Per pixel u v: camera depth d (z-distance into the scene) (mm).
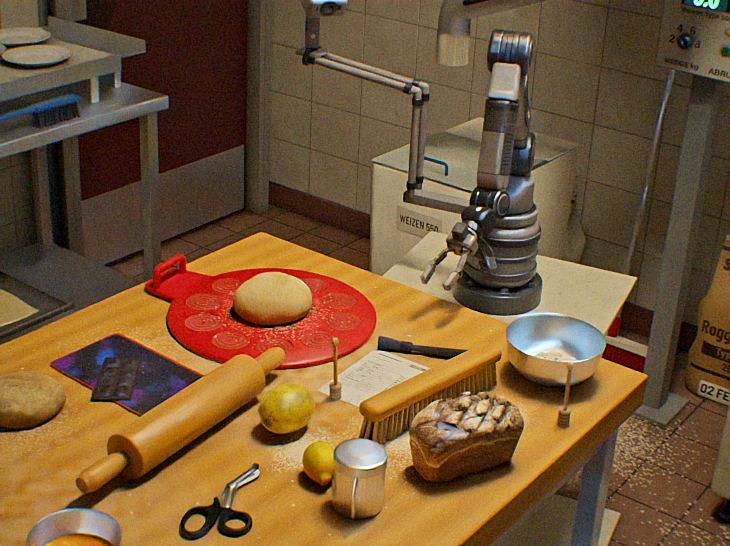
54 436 1728
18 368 1901
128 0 4034
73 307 3571
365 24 4386
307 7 2496
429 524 1582
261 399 1854
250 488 1637
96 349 1966
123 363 1919
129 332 2032
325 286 2207
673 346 3530
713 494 3219
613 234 4019
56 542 1473
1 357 1930
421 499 1633
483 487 1666
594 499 2067
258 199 4862
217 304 2118
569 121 3983
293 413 1730
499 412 1675
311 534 1550
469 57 4148
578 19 3834
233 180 4790
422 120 2602
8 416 1723
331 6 2501
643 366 3792
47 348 1966
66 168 3960
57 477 1635
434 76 4269
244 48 4600
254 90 4674
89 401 1821
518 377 1956
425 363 1984
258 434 1762
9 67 3208
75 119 3208
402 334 2074
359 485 1561
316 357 1960
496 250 2509
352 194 4704
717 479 3031
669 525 3083
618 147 3898
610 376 1973
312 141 4745
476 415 1662
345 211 4748
